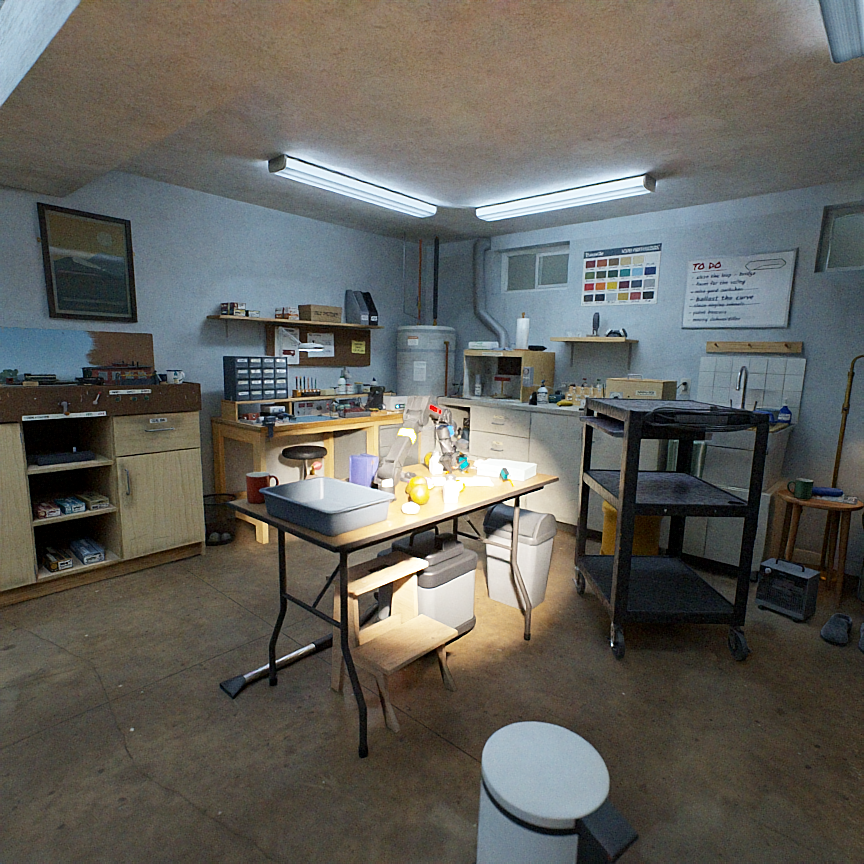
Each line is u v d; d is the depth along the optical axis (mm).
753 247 3379
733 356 3520
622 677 2121
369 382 4859
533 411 3872
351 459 2067
